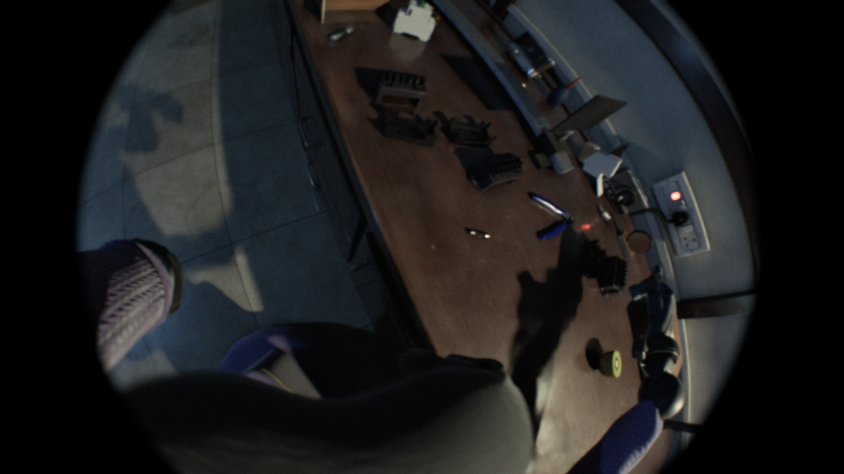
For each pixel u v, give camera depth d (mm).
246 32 1184
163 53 907
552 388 298
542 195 394
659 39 293
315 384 699
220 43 1091
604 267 417
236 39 1142
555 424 283
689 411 405
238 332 819
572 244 391
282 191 1044
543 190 399
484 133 378
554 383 302
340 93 305
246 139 1034
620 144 507
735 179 262
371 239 391
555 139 401
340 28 345
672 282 468
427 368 99
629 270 460
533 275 337
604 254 389
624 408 352
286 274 960
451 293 283
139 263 95
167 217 801
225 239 894
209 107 988
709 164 321
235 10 1196
